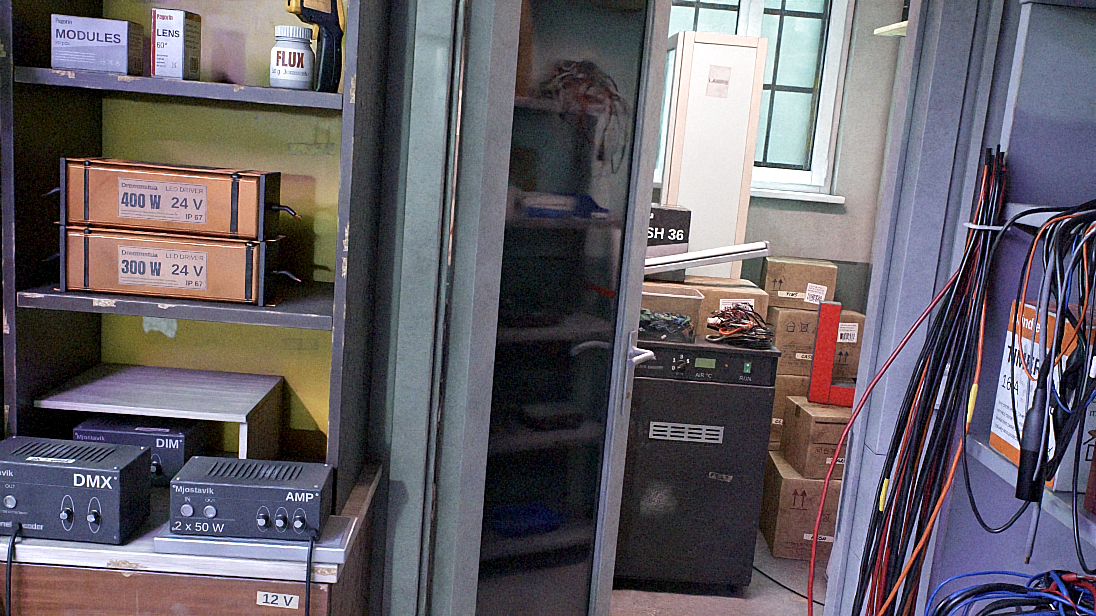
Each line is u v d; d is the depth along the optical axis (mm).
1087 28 988
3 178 1395
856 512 1889
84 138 1609
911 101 1762
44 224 1496
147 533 1423
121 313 1437
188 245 1447
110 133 1673
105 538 1369
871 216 4706
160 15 1397
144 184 1431
